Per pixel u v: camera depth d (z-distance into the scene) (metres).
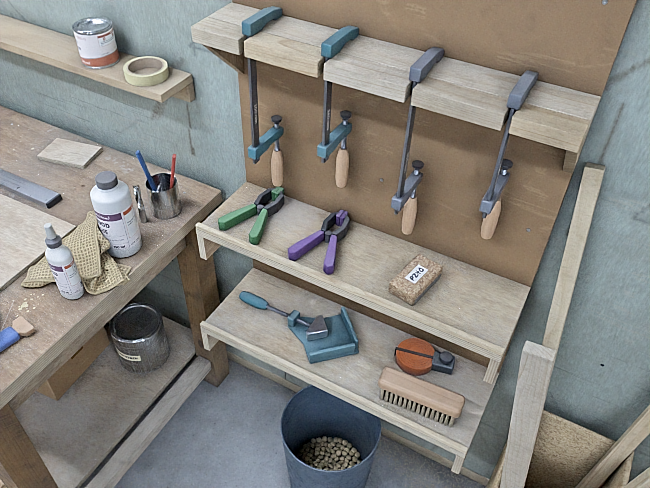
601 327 1.266
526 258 1.228
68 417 1.804
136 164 1.646
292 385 2.051
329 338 1.527
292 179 1.421
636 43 0.915
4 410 1.213
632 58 0.930
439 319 1.199
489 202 1.046
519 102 0.918
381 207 1.337
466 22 1.000
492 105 0.939
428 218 1.291
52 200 1.507
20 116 1.806
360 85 1.017
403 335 1.547
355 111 1.217
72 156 1.647
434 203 1.259
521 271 1.254
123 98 1.579
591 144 1.043
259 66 1.268
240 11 1.172
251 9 1.180
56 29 1.545
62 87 1.678
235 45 1.096
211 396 2.051
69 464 1.699
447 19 1.013
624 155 1.026
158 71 1.357
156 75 1.348
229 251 1.757
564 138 0.898
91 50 1.377
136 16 1.383
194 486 1.828
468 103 0.942
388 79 0.992
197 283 1.732
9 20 1.585
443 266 1.305
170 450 1.909
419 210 1.289
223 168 1.551
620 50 0.932
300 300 1.625
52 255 1.216
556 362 1.388
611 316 1.237
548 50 0.963
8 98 1.844
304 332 1.539
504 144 0.975
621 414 1.386
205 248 1.409
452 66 1.028
